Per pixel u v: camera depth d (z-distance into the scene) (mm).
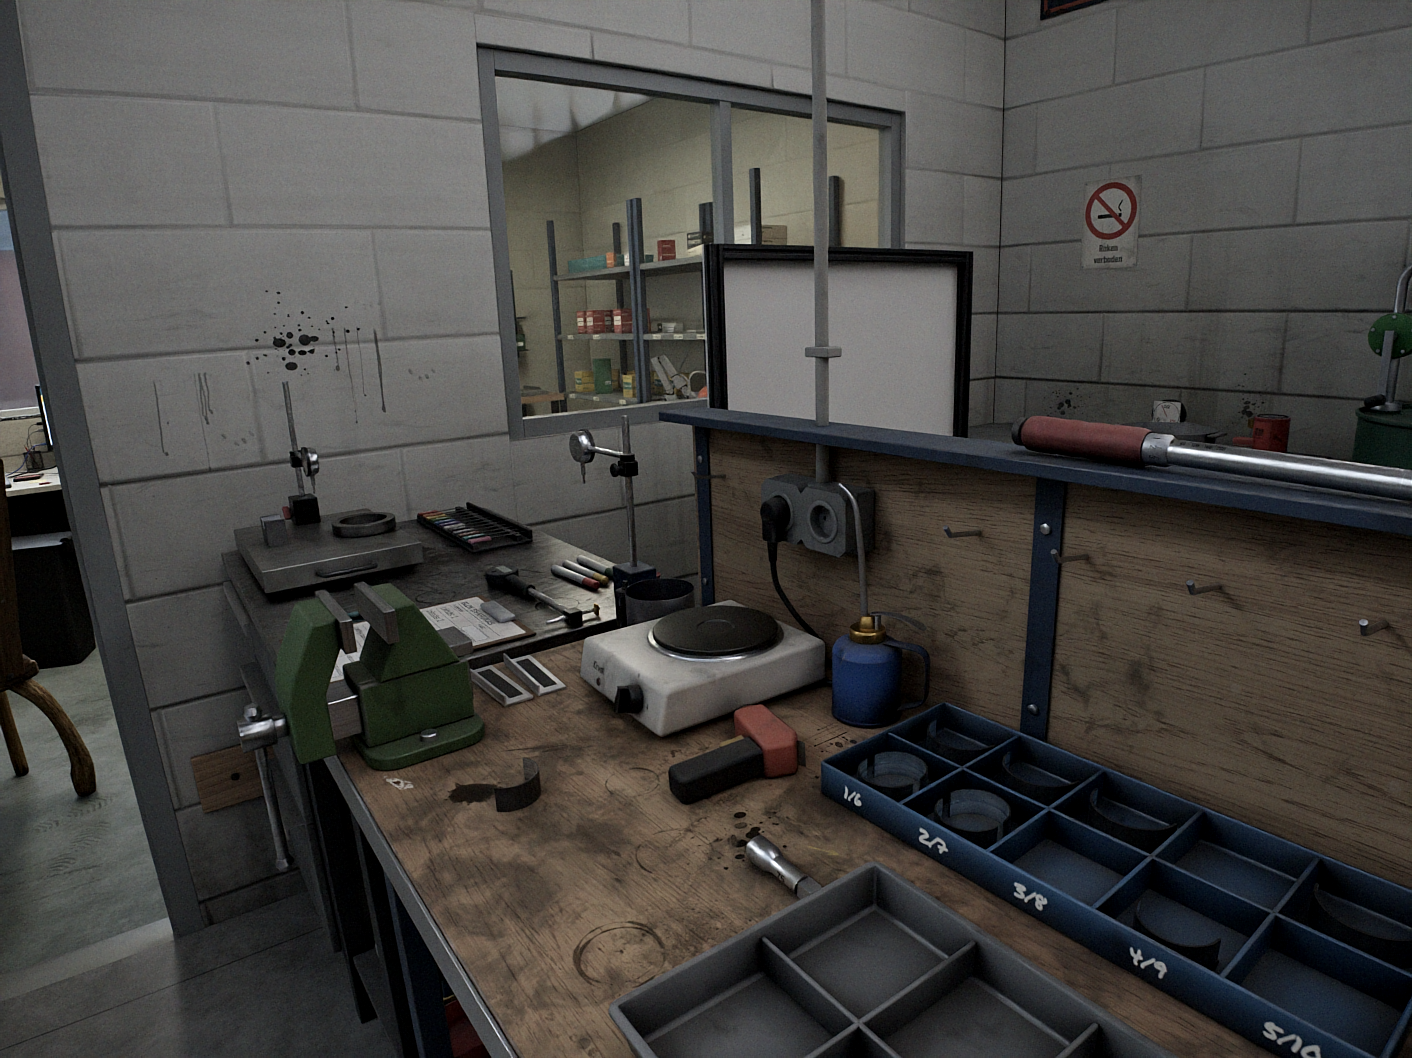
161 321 1634
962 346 2215
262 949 1822
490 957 597
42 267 1498
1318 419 2405
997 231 3149
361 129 1789
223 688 1828
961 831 682
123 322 1595
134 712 1727
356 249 1831
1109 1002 534
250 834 1917
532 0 1955
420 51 1829
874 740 827
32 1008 1637
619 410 2333
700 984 543
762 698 960
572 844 729
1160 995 536
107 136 1519
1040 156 2967
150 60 1536
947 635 919
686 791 776
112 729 2882
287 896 1995
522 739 917
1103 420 2964
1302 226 2345
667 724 888
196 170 1620
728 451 1185
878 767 810
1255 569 646
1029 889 613
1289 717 642
